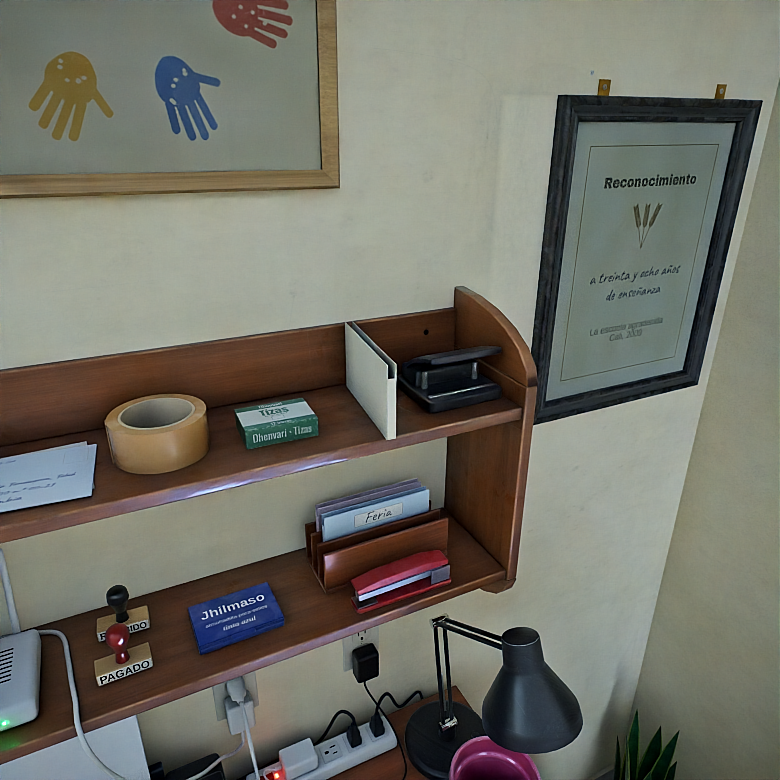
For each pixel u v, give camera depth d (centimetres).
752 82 102.6
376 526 90.0
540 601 130.1
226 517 88.0
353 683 113.2
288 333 80.5
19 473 64.2
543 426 110.7
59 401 70.9
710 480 131.6
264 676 102.6
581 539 128.5
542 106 86.5
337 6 69.9
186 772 94.1
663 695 155.6
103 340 71.8
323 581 87.8
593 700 156.1
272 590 87.2
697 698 145.7
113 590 77.4
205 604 82.4
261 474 66.5
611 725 165.6
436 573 87.1
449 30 76.6
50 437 72.0
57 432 72.0
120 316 71.7
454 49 77.8
